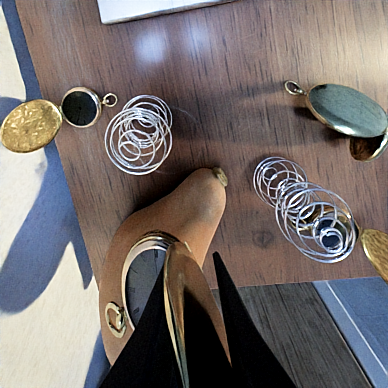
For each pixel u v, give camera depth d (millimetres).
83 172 137
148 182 133
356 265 125
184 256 55
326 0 109
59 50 129
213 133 125
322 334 133
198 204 100
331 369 119
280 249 129
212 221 96
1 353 91
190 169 129
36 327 110
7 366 92
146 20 121
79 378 130
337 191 121
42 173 138
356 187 119
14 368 95
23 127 101
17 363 97
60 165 157
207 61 120
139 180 134
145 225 103
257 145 123
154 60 123
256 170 117
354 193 120
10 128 95
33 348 106
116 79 127
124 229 107
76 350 133
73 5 124
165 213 104
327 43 112
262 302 155
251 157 124
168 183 132
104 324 78
